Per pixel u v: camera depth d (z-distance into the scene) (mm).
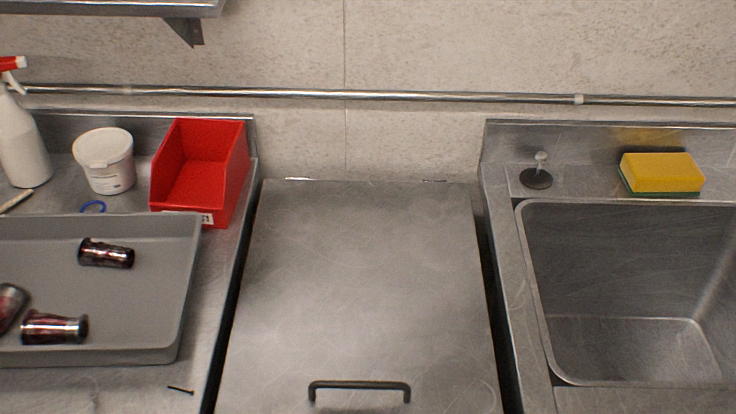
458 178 1493
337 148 1443
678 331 1521
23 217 1178
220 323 1084
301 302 1125
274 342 1062
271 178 1502
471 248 1227
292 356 1042
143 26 1261
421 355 1047
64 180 1348
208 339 1057
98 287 1130
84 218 1185
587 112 1372
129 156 1289
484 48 1279
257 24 1254
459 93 1325
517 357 1039
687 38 1259
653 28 1246
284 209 1301
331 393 994
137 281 1141
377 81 1331
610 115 1376
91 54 1302
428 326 1090
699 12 1224
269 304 1121
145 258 1182
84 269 1160
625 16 1231
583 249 1408
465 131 1408
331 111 1381
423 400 987
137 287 1131
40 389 984
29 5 1056
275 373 1018
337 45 1280
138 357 998
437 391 999
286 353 1046
